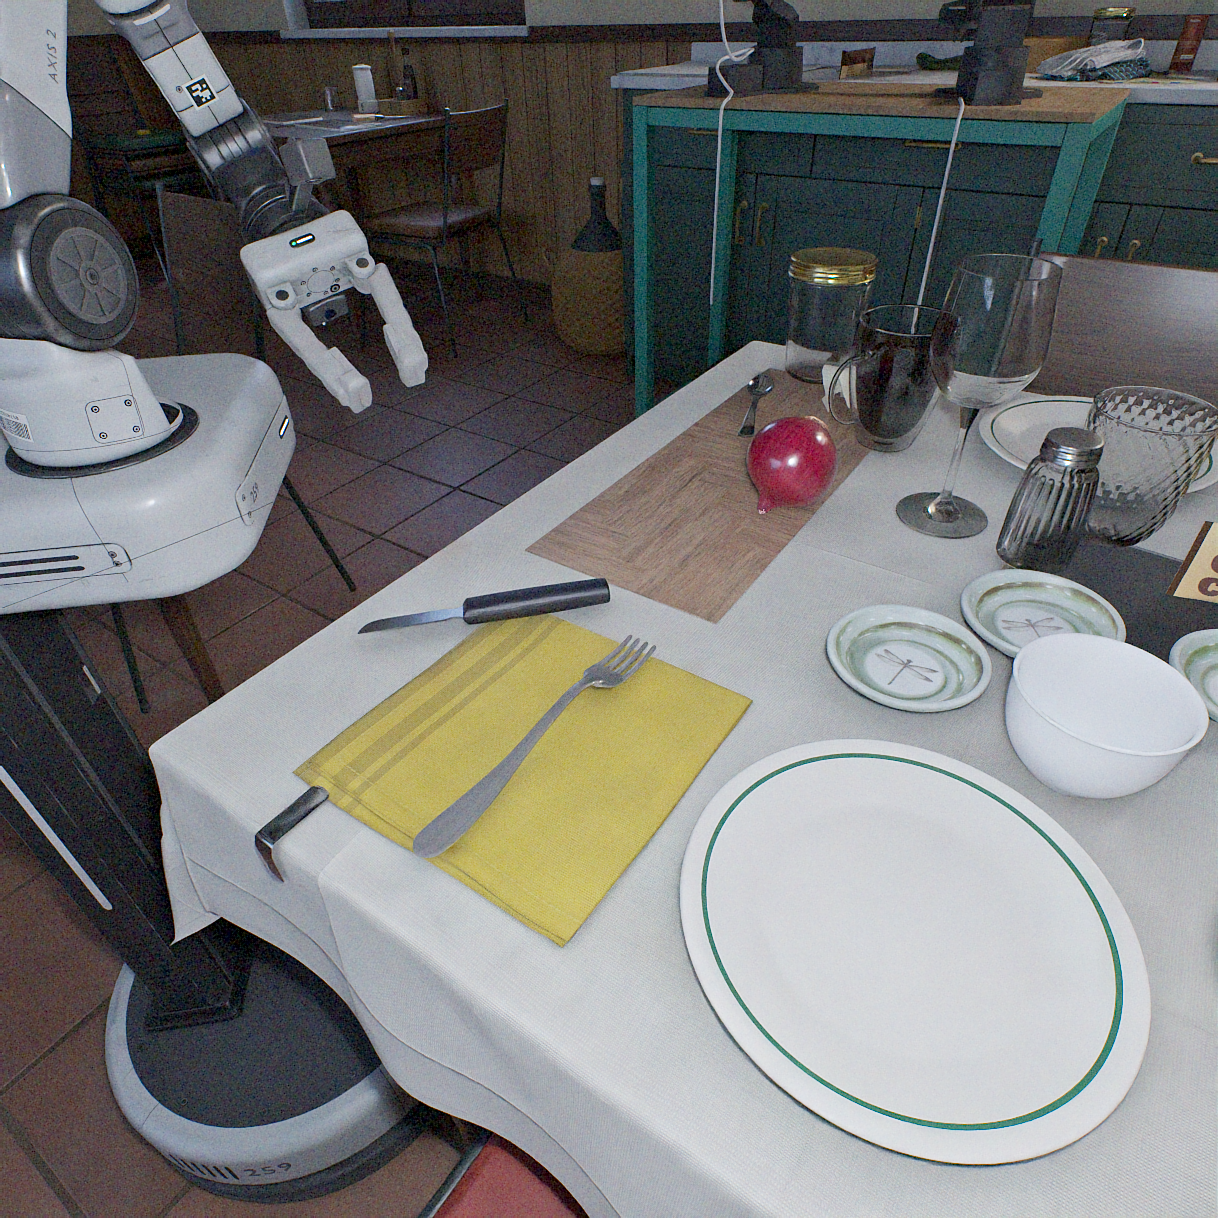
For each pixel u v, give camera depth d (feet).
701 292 8.222
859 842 1.271
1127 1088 0.945
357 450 8.000
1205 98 5.266
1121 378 3.466
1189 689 1.286
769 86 5.792
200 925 1.865
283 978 2.977
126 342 10.858
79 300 1.460
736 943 1.123
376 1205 2.949
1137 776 1.216
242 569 6.342
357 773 1.434
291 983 2.961
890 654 1.621
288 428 2.083
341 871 1.280
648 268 6.537
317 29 11.263
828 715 1.527
